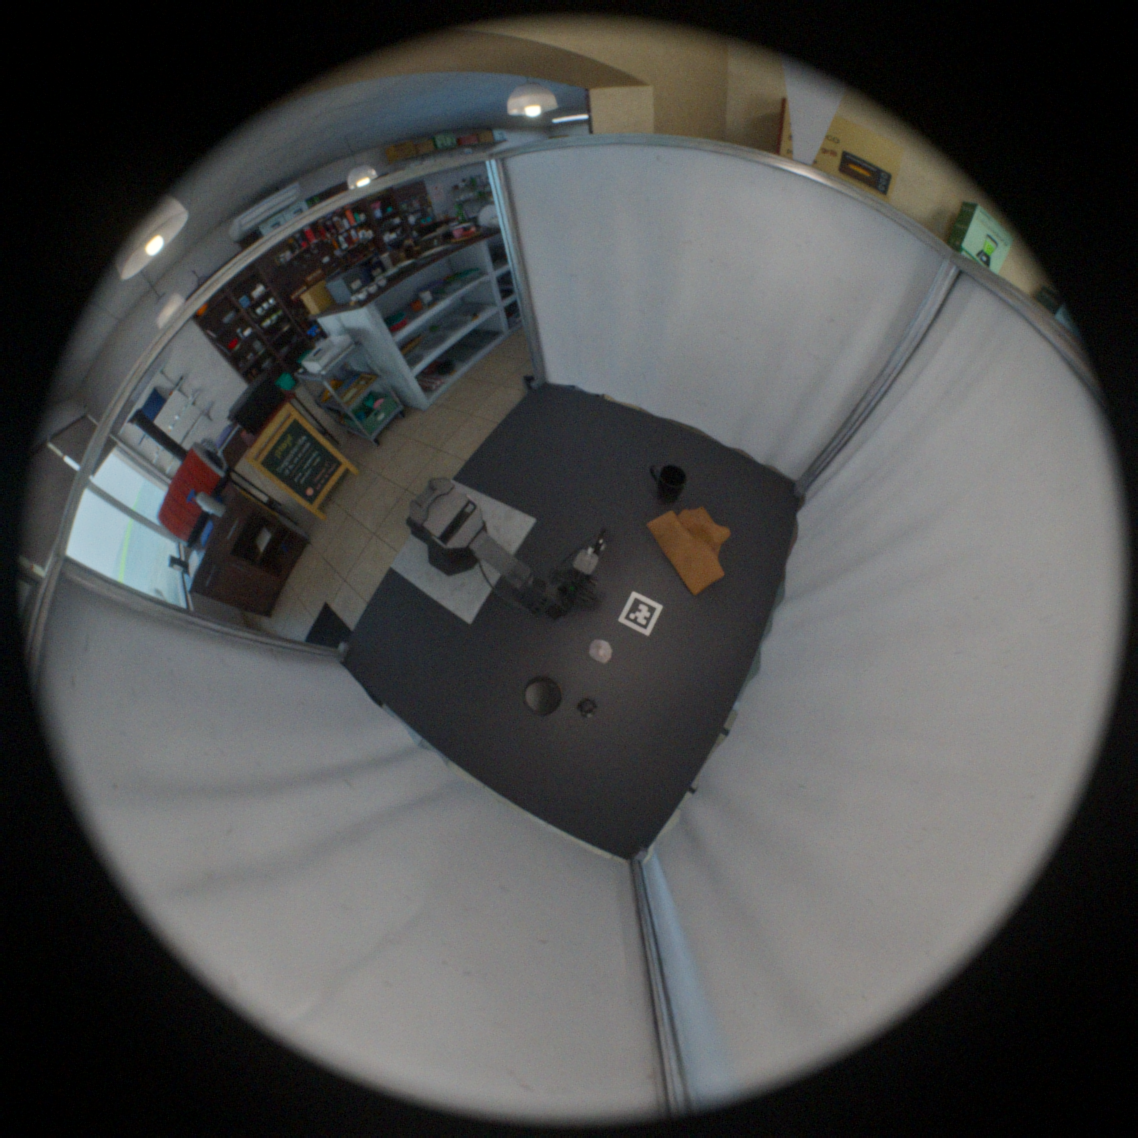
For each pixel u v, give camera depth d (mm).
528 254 635
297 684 556
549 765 717
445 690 801
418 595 901
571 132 2366
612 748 721
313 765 383
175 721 163
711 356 740
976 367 128
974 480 176
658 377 898
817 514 754
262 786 239
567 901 387
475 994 116
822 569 628
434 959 150
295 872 157
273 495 2303
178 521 985
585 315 799
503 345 2590
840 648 432
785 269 382
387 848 315
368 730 624
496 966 177
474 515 553
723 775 565
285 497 2253
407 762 609
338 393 1911
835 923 100
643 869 539
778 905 188
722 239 401
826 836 213
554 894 395
